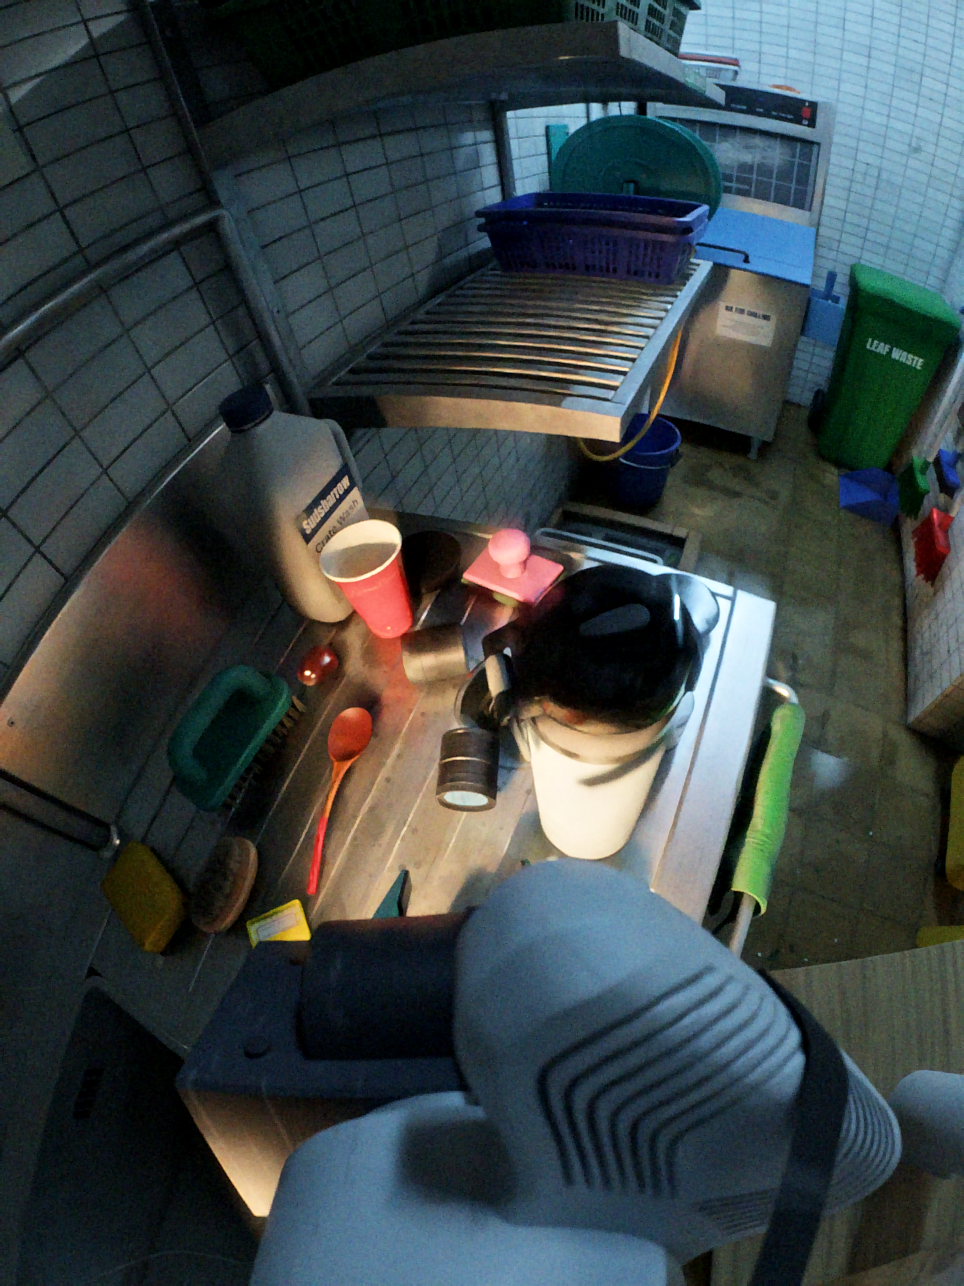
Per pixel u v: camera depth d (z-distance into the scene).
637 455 1.475
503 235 0.578
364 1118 0.073
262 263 0.357
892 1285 0.762
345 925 0.115
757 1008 0.052
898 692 1.362
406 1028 0.097
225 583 0.546
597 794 0.283
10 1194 0.341
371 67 0.140
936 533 1.126
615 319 0.537
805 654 1.439
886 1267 0.791
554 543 0.566
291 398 0.491
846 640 1.444
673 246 0.513
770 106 0.589
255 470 0.368
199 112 0.164
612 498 1.744
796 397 1.931
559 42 0.112
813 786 1.292
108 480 0.364
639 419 1.586
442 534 0.561
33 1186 0.352
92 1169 0.447
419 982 0.101
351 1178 0.062
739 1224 0.061
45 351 0.235
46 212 0.145
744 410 1.579
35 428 0.268
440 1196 0.057
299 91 0.156
